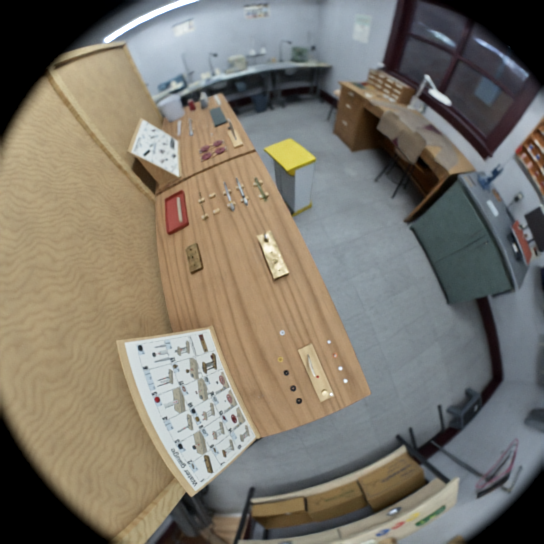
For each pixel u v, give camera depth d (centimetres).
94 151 32.6
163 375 36.4
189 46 92.9
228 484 100.4
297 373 56.0
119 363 32.0
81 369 19.6
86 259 30.7
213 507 86.6
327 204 169.7
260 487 100.5
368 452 109.0
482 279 91.1
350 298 146.4
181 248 68.6
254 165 78.8
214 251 67.6
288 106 226.7
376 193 173.4
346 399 53.0
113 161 45.2
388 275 150.4
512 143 41.4
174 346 43.8
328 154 189.4
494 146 59.7
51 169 14.9
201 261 65.8
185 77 133.3
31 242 12.0
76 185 26.4
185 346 47.1
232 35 99.9
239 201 73.3
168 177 76.4
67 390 13.4
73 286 24.5
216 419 41.7
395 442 109.4
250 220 70.6
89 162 31.0
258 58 153.0
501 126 41.8
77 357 19.8
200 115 99.1
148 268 62.5
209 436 36.3
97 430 15.0
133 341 33.6
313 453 112.2
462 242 102.5
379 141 179.2
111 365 29.0
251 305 62.2
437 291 144.9
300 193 138.9
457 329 133.9
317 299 62.1
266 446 115.2
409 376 126.7
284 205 72.0
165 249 68.8
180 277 65.4
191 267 63.9
